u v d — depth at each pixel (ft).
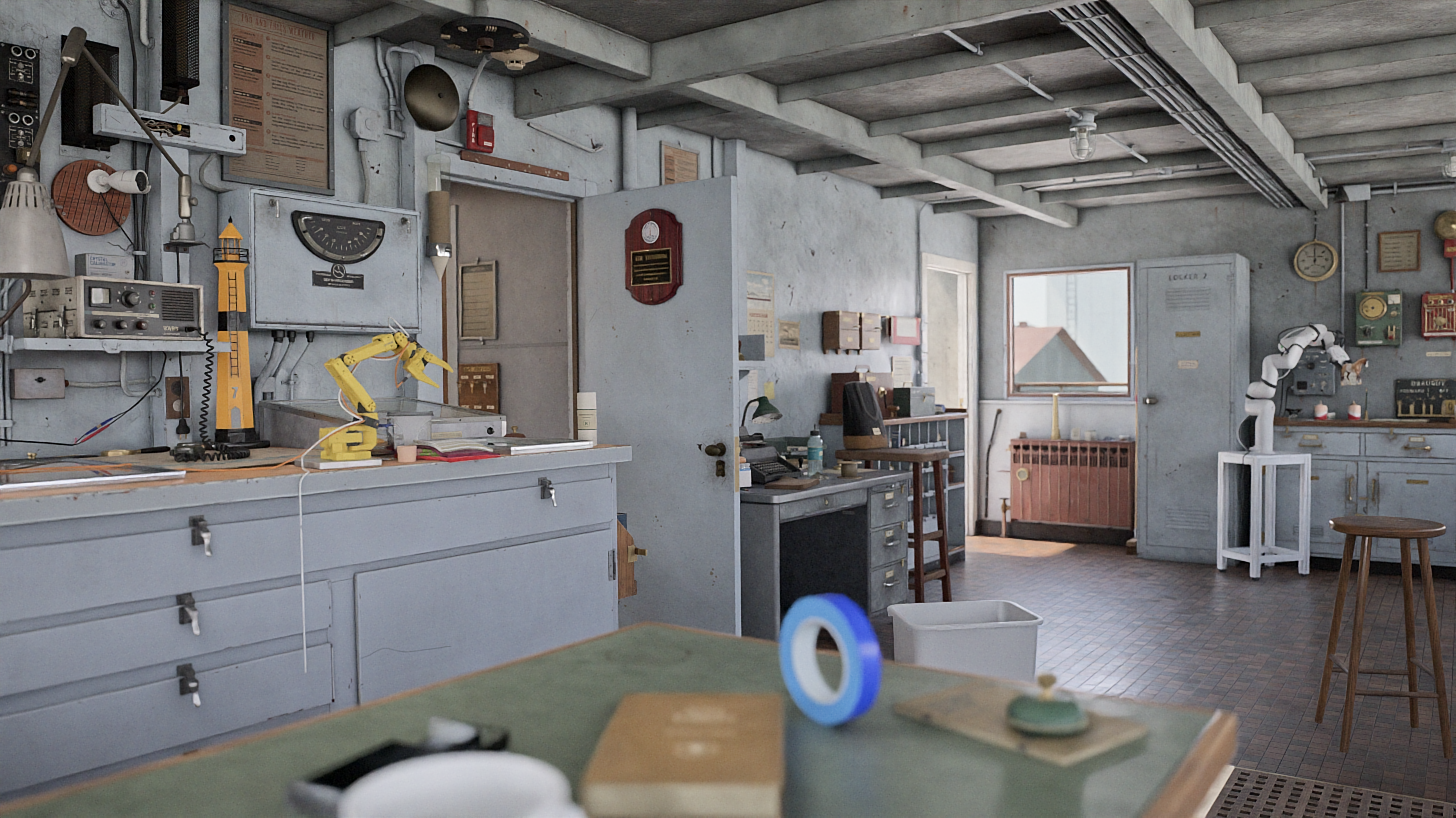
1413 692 10.290
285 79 10.785
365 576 7.663
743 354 16.942
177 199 9.648
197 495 6.547
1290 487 20.656
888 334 21.598
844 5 10.606
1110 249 23.939
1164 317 21.750
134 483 6.502
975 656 9.636
